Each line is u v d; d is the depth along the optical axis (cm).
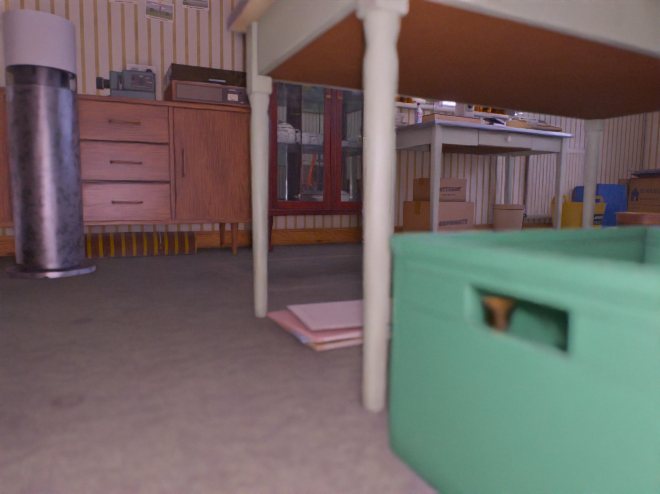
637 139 440.4
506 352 39.5
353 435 61.1
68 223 176.1
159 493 48.5
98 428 61.8
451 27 78.2
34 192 168.3
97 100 201.6
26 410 66.5
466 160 351.4
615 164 429.6
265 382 78.1
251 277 176.7
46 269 174.1
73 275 175.3
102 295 142.6
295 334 100.9
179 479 51.0
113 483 50.1
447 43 86.5
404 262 52.4
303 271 191.8
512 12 71.8
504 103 141.6
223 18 263.6
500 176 368.2
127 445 57.8
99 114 202.5
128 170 210.1
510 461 39.6
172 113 215.8
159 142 214.5
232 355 91.1
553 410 35.5
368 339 67.0
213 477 51.5
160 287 155.9
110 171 206.9
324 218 305.0
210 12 260.2
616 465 31.1
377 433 61.7
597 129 166.8
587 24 79.4
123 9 241.1
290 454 56.4
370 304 66.2
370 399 68.0
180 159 219.6
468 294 43.6
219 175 228.4
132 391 73.7
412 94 131.0
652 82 112.0
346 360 89.0
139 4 244.1
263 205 116.0
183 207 222.6
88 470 52.3
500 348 40.1
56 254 174.2
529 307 64.3
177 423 63.7
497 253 39.5
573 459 34.1
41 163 168.3
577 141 403.3
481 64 100.0
